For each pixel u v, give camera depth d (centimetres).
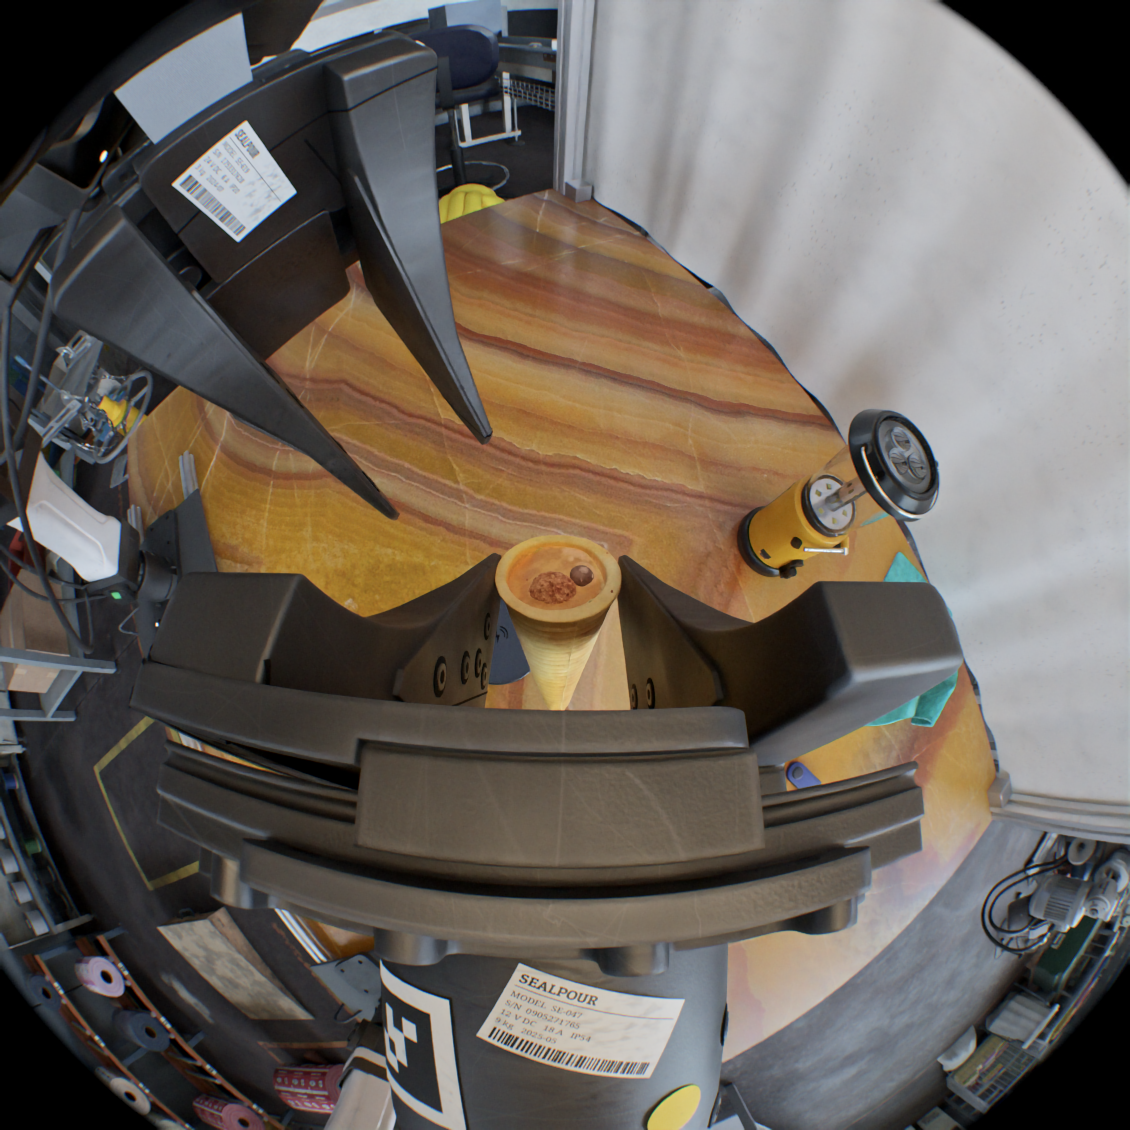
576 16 21.8
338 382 51.1
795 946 37.0
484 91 88.5
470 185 123.5
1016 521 29.8
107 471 128.2
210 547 43.2
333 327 53.3
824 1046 81.4
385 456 48.8
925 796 41.4
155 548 41.8
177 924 76.6
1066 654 26.2
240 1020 75.4
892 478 23.2
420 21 86.5
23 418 6.0
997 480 31.2
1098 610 19.9
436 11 63.7
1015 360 21.2
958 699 44.3
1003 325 20.3
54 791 89.4
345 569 45.8
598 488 48.6
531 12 102.9
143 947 76.5
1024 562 30.1
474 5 62.6
